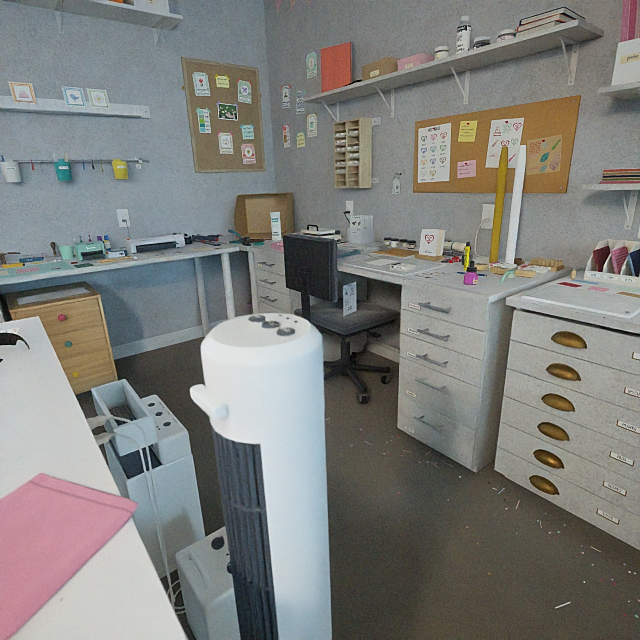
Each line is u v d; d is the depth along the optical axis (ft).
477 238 6.786
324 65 7.948
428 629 3.633
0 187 7.605
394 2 7.017
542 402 4.554
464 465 5.397
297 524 1.521
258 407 1.336
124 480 3.734
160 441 3.820
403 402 6.038
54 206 8.177
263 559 1.709
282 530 1.505
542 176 5.758
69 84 7.872
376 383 7.992
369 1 7.409
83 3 7.265
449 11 6.309
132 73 8.460
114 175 8.690
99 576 1.289
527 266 5.582
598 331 3.953
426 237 6.639
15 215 7.835
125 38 8.247
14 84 7.378
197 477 5.614
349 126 8.069
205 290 10.544
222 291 10.842
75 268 6.940
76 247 7.560
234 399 1.340
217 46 9.346
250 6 9.584
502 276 5.089
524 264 6.019
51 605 1.205
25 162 7.593
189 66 9.056
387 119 7.679
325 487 1.634
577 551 4.323
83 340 7.356
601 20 4.900
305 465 1.470
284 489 1.451
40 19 7.402
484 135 6.272
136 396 4.050
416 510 4.928
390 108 7.491
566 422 4.393
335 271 6.274
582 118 5.269
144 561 1.335
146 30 8.434
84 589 1.249
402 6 6.915
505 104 5.969
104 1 7.301
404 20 6.944
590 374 4.096
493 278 5.287
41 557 1.345
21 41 7.316
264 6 9.755
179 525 4.142
